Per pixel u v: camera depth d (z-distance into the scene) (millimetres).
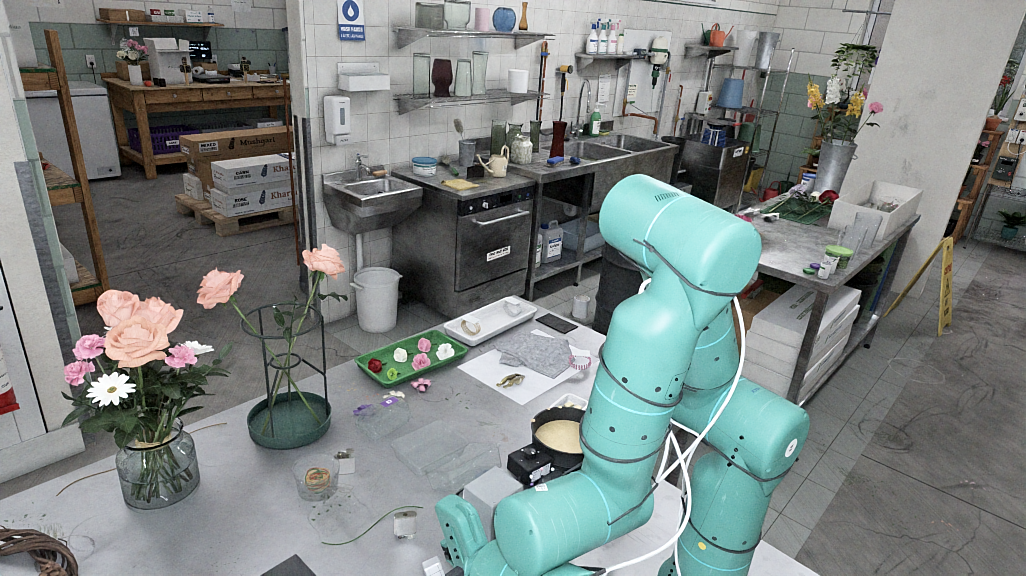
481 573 856
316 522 1170
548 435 1389
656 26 5317
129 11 5930
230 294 1255
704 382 902
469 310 3719
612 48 4774
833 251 2663
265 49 7242
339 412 1480
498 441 1426
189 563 1067
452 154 4043
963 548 2454
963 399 3478
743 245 664
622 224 741
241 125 7007
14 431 2380
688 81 6031
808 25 6860
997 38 4079
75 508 1158
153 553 1080
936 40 4294
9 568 1032
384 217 3396
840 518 2555
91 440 2602
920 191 3566
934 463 2933
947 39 4253
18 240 2196
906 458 2952
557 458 1306
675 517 1281
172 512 1166
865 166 4781
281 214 5236
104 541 1095
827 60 6825
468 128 4074
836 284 2526
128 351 1001
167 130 6742
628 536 1225
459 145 3907
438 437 1423
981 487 2800
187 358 1085
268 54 7285
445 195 3446
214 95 6291
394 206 3362
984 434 3181
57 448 2503
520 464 1284
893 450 3001
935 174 4494
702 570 1030
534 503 771
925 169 4527
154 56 5993
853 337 3564
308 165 3309
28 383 2363
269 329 3615
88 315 3607
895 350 3960
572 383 1671
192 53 6564
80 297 3633
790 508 2587
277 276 4283
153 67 6069
